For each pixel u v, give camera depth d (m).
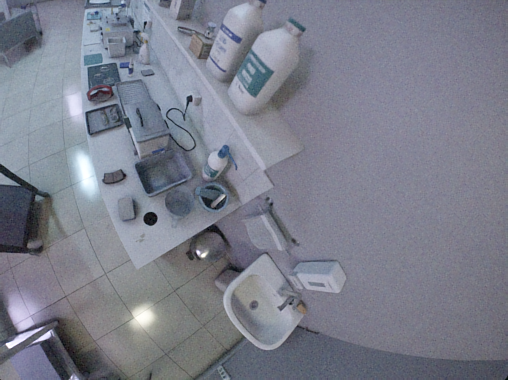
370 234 0.417
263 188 0.686
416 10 0.126
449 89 0.158
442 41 0.124
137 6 0.936
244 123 0.379
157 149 0.660
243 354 1.014
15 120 0.661
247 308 0.821
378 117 0.297
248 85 0.326
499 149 0.108
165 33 0.750
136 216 0.588
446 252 0.242
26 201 0.585
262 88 0.317
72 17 1.303
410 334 0.355
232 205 0.852
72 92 1.174
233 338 1.200
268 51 0.256
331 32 0.273
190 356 0.942
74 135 1.110
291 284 0.875
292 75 0.403
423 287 0.306
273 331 0.775
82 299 0.721
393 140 0.291
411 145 0.263
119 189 0.584
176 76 0.848
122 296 0.923
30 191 0.626
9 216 0.452
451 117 0.175
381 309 0.452
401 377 0.286
